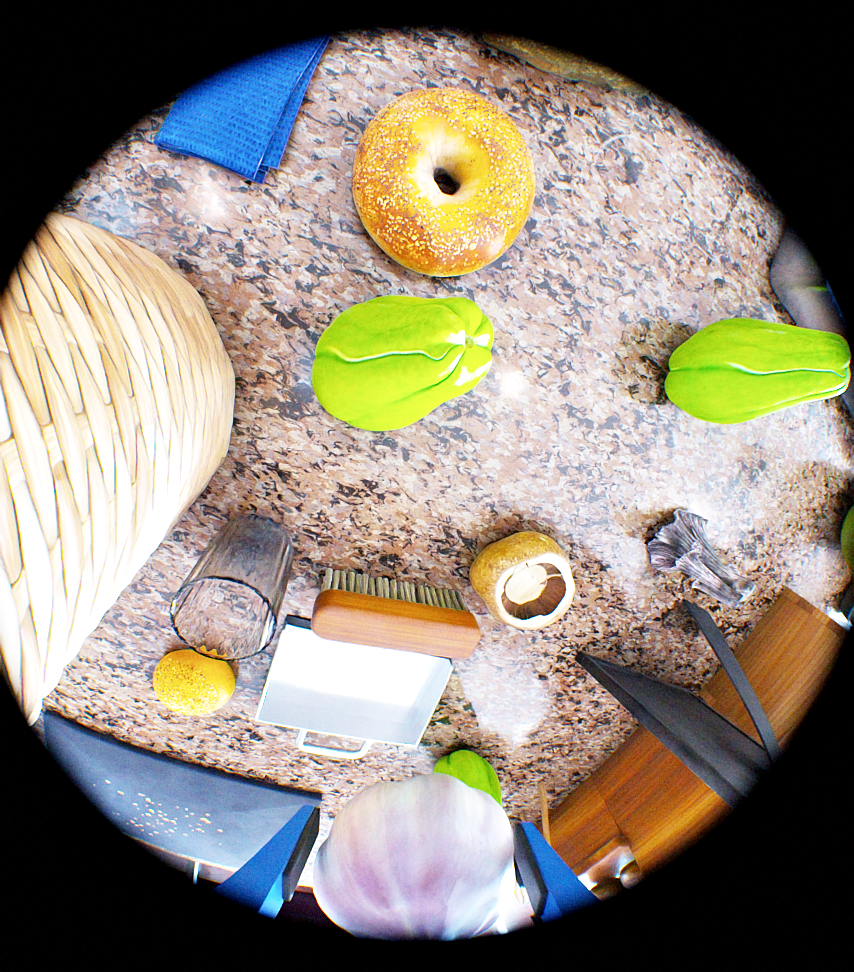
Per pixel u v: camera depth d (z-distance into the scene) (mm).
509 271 285
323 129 235
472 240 238
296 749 419
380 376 198
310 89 224
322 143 238
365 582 341
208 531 318
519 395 319
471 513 349
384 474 324
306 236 258
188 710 335
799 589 469
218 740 399
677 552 376
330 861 89
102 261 143
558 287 294
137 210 233
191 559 324
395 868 81
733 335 261
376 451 317
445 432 320
